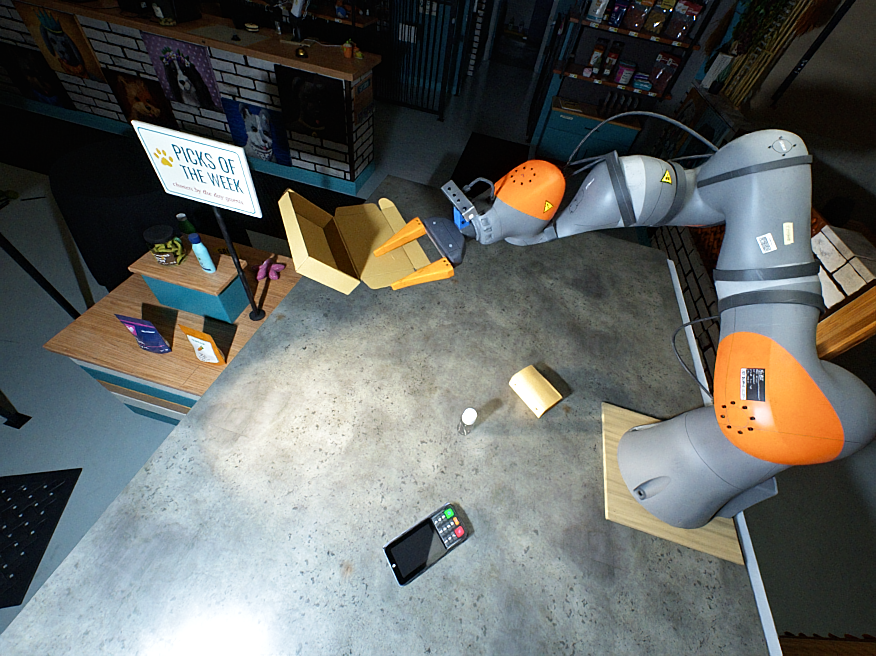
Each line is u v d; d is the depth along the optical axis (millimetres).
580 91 3898
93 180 1551
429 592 663
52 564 1285
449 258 686
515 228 712
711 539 783
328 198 3026
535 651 629
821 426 512
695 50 3235
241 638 589
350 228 798
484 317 1139
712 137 2540
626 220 678
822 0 1998
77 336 1234
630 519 787
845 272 1406
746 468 663
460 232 705
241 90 2686
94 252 1640
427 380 959
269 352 947
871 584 1625
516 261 1353
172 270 1230
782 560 1639
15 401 1627
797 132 3216
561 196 707
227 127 2941
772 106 3061
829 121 3113
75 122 3250
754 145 575
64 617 576
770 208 568
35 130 3082
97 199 1485
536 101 4133
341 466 786
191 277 1221
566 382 1018
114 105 3047
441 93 4273
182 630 585
